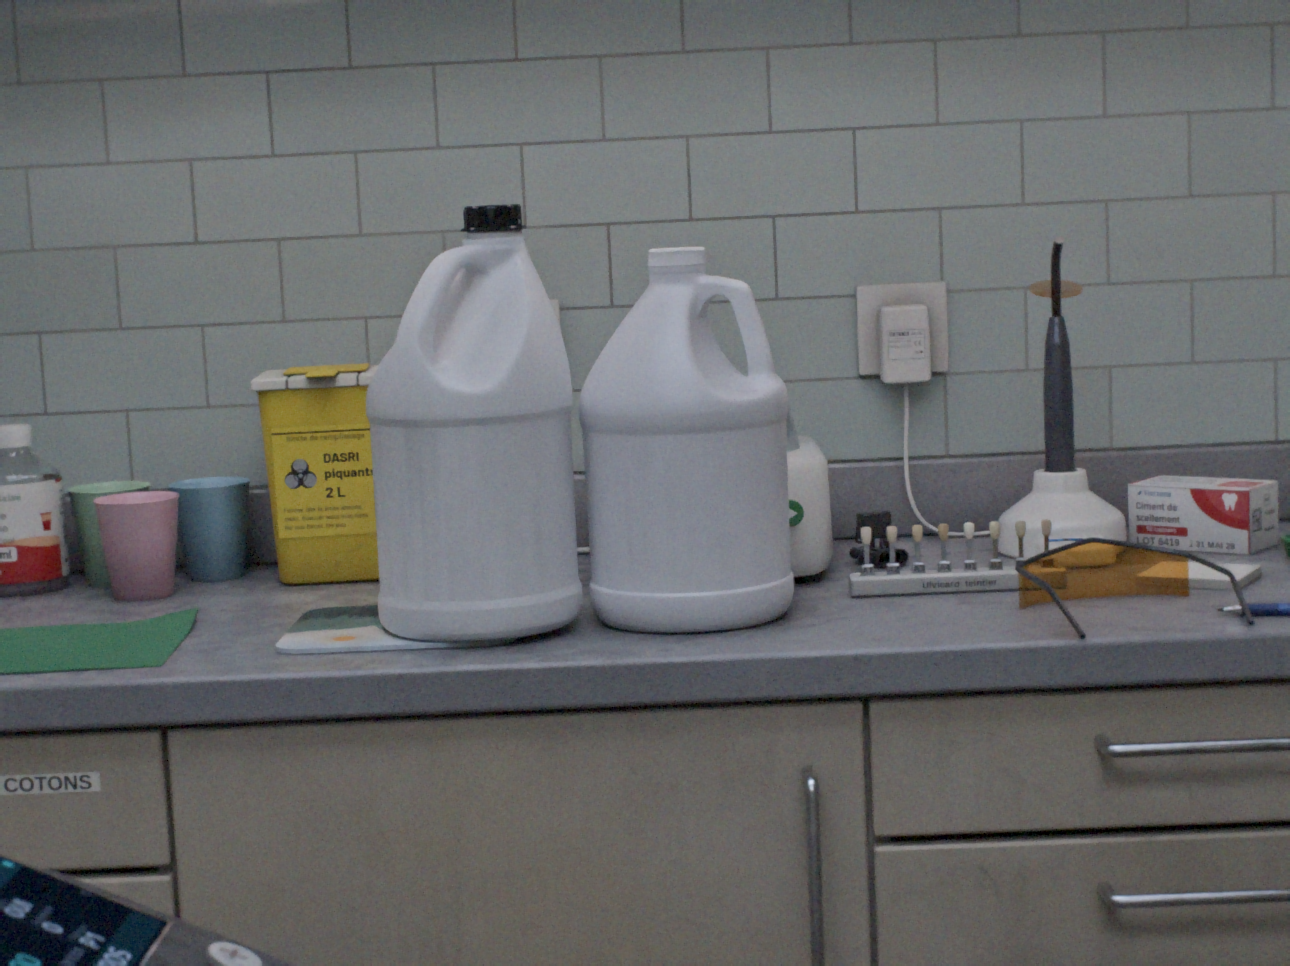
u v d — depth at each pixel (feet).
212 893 5.378
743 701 5.276
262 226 6.796
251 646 5.611
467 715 5.324
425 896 5.370
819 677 5.250
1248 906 5.341
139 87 6.748
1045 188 6.744
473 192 6.773
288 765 5.334
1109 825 5.322
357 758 5.329
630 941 5.376
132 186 6.787
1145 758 5.299
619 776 5.325
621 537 5.519
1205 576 5.806
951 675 5.244
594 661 5.260
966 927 5.359
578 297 6.809
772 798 5.326
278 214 6.791
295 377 6.363
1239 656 5.227
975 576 5.870
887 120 6.726
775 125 6.733
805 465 6.066
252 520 6.859
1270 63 6.686
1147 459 6.792
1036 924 5.355
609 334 6.821
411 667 5.275
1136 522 6.441
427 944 5.385
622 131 6.742
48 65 6.744
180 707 5.283
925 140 6.732
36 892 2.464
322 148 6.763
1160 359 6.805
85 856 5.371
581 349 6.829
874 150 6.738
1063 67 6.698
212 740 5.329
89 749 5.337
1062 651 5.232
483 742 5.319
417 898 5.371
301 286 6.818
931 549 6.588
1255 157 6.723
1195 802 5.311
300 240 6.800
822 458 6.165
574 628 5.648
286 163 6.771
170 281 6.822
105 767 5.342
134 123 6.762
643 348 5.486
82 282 6.827
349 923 5.382
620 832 5.342
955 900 5.351
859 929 5.364
